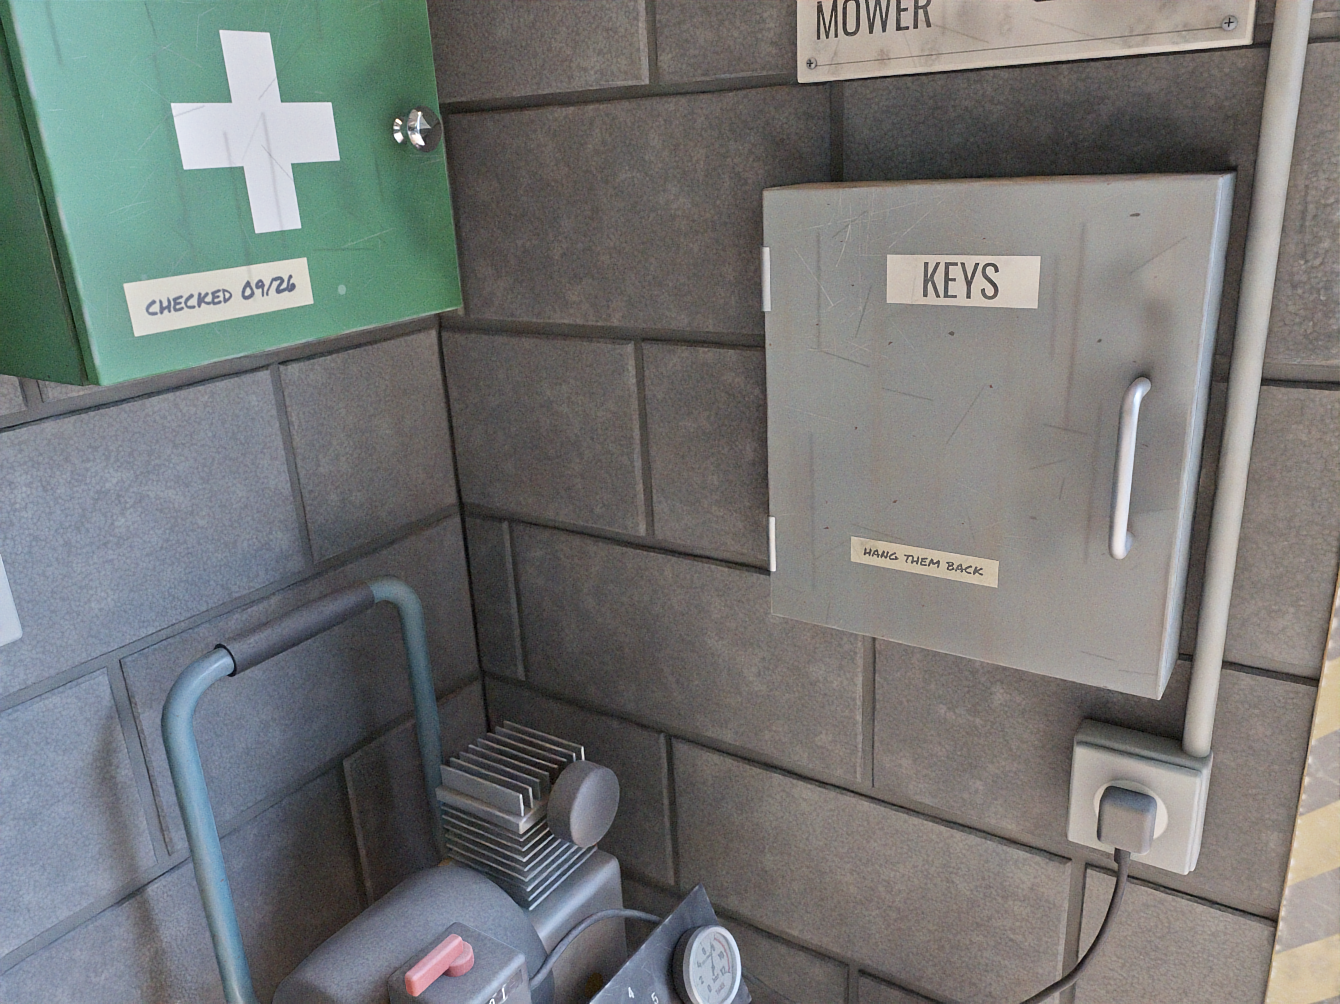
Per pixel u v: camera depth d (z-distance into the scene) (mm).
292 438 938
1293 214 628
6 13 579
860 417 748
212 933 848
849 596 799
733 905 1077
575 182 911
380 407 1014
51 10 592
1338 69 595
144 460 823
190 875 912
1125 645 691
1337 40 592
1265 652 713
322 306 772
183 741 790
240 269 712
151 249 659
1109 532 638
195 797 806
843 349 739
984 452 704
